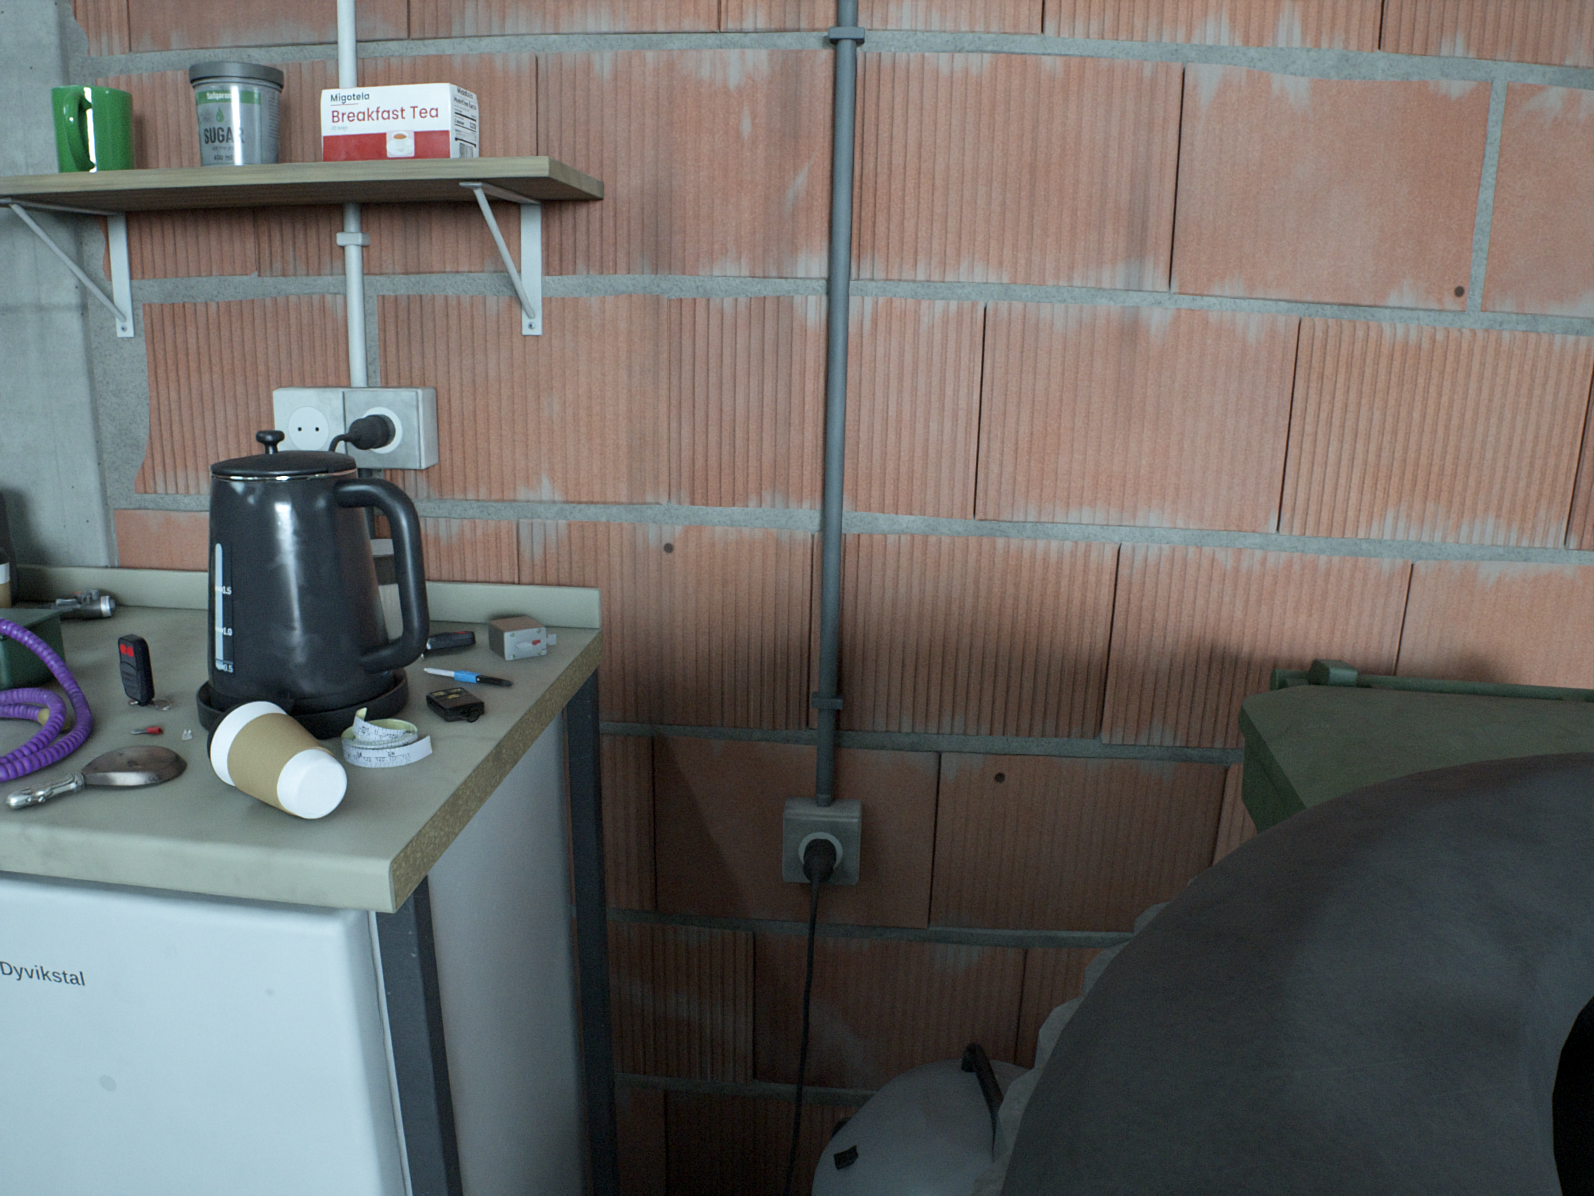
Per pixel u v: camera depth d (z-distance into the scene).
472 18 1.096
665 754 1.287
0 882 0.730
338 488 0.870
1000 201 1.106
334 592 0.877
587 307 1.166
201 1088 0.751
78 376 1.204
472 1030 0.963
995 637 1.222
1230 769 1.242
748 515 1.210
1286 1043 0.229
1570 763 0.391
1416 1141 0.204
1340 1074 0.221
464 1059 0.943
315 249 1.168
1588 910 0.303
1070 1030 0.279
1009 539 1.194
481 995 0.986
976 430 1.169
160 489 1.254
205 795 0.763
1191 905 0.306
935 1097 1.103
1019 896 1.302
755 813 1.297
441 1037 0.779
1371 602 1.180
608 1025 1.315
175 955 0.722
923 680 1.241
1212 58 1.054
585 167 1.127
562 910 1.255
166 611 1.232
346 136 1.006
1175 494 1.167
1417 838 0.327
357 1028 0.735
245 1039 0.736
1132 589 1.196
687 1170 1.440
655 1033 1.387
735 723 1.271
